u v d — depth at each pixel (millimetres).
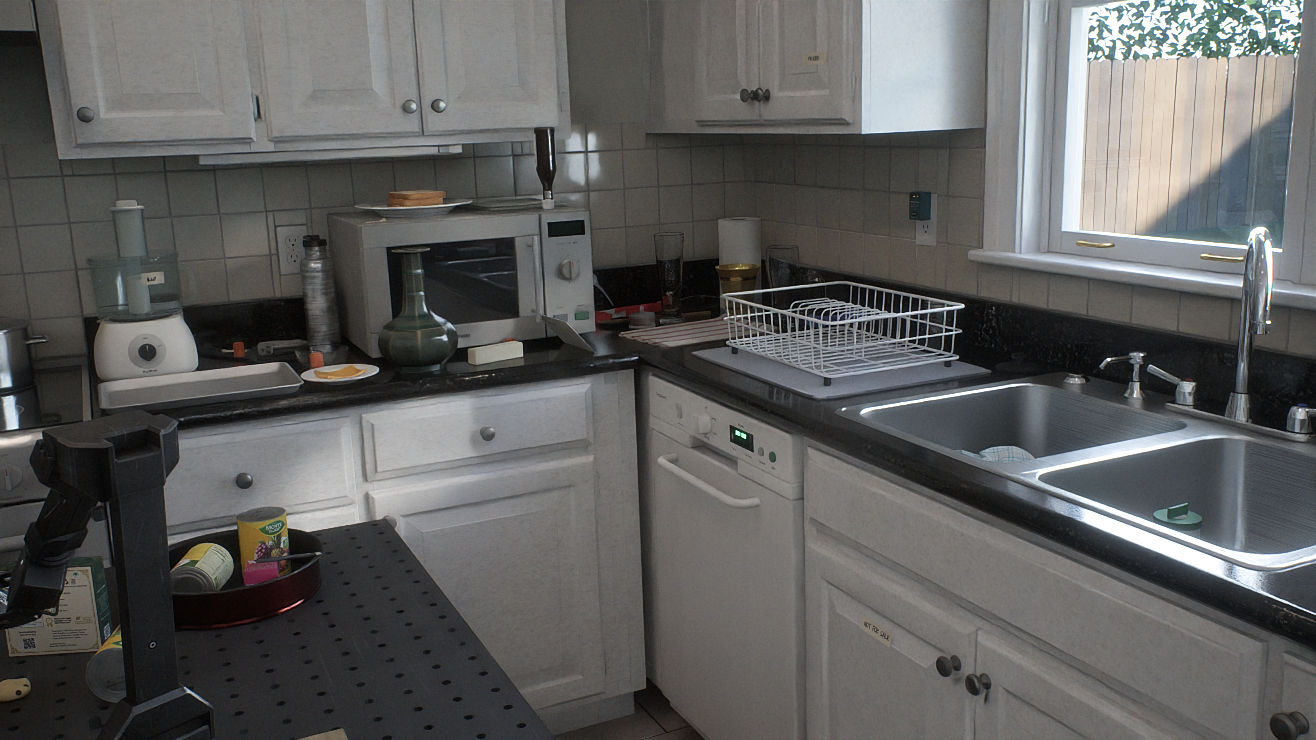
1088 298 2237
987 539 1626
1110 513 1477
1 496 2077
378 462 2383
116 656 1526
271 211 2806
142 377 2453
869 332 2554
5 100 2537
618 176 3174
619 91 3138
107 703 1537
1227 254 2028
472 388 2430
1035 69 2317
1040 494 1566
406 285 2440
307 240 2646
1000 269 2440
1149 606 1386
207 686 1572
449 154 2687
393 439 2388
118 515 1047
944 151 2552
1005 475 1641
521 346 2565
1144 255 2186
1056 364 2309
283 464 2301
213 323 2776
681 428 2453
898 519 1803
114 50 2322
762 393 2168
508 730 1430
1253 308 1624
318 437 2321
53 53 2293
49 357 2661
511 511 2533
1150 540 1393
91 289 2667
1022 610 1576
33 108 2562
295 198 2822
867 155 2803
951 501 1714
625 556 2696
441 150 2662
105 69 2323
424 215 2645
